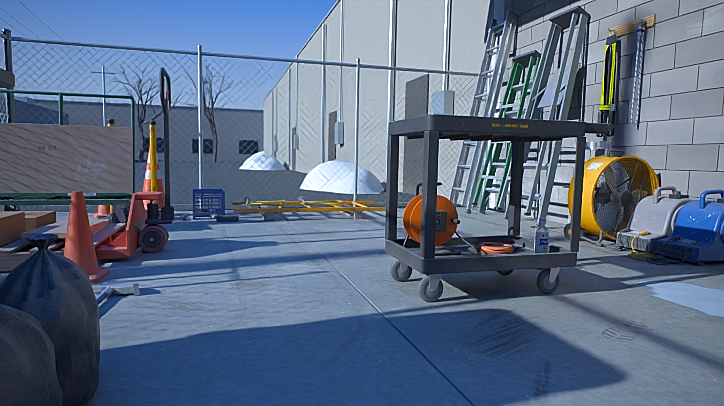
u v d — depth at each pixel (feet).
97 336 4.043
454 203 19.784
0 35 14.690
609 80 14.022
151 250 10.028
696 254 9.683
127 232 9.069
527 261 7.039
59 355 3.534
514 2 18.533
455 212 7.773
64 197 12.997
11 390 2.524
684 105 11.754
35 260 3.760
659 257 9.935
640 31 12.681
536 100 15.974
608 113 14.063
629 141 13.350
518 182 8.635
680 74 11.847
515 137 6.998
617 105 13.740
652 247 10.768
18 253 8.117
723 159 10.847
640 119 12.990
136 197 9.782
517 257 6.982
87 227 7.772
